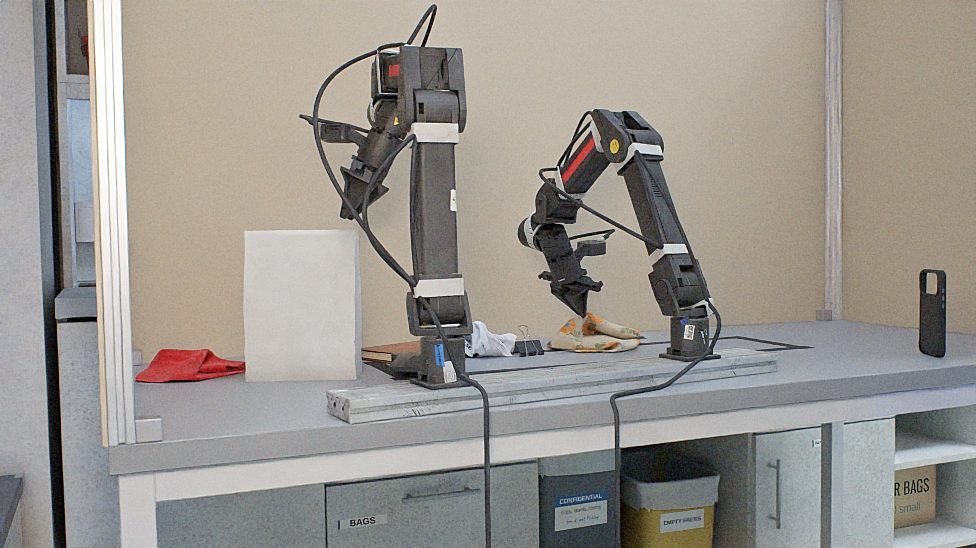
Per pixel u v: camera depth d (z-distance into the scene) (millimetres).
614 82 2088
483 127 1973
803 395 1425
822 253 2334
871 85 2213
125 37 1698
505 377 1320
